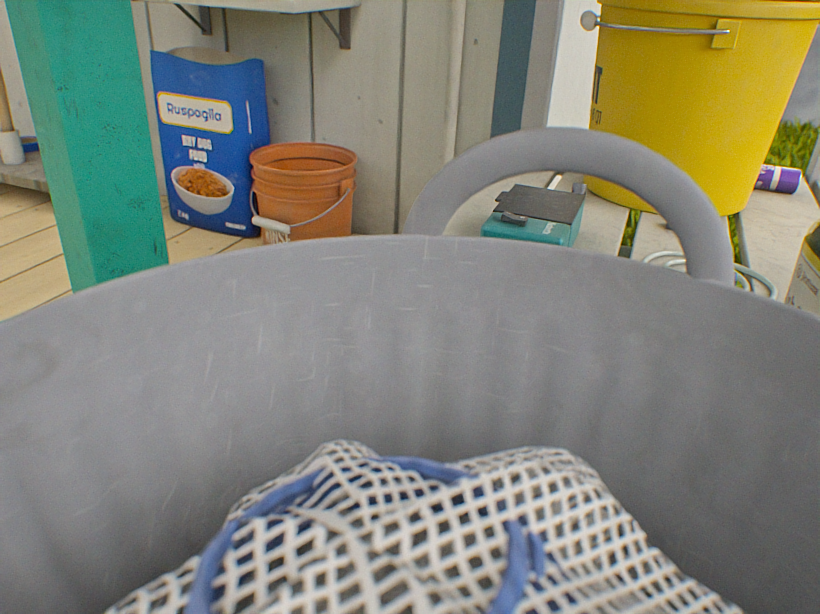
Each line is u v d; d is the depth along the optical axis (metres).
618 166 0.257
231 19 1.341
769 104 0.718
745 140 0.733
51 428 0.227
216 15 1.349
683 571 0.283
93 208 0.774
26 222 1.425
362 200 1.411
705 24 0.668
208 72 1.246
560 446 0.308
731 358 0.262
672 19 0.681
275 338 0.287
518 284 0.295
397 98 1.280
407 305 0.300
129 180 0.794
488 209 0.775
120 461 0.251
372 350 0.304
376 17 1.226
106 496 0.247
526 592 0.157
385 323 0.303
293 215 1.230
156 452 0.261
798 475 0.245
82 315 0.232
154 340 0.255
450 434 0.317
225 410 0.282
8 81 1.650
